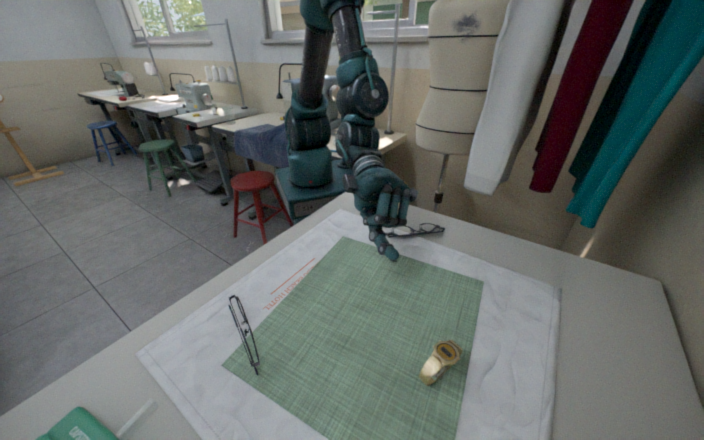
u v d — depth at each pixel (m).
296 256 0.570
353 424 0.318
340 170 1.067
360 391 0.348
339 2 0.496
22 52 2.901
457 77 1.075
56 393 0.353
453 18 0.979
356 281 0.507
